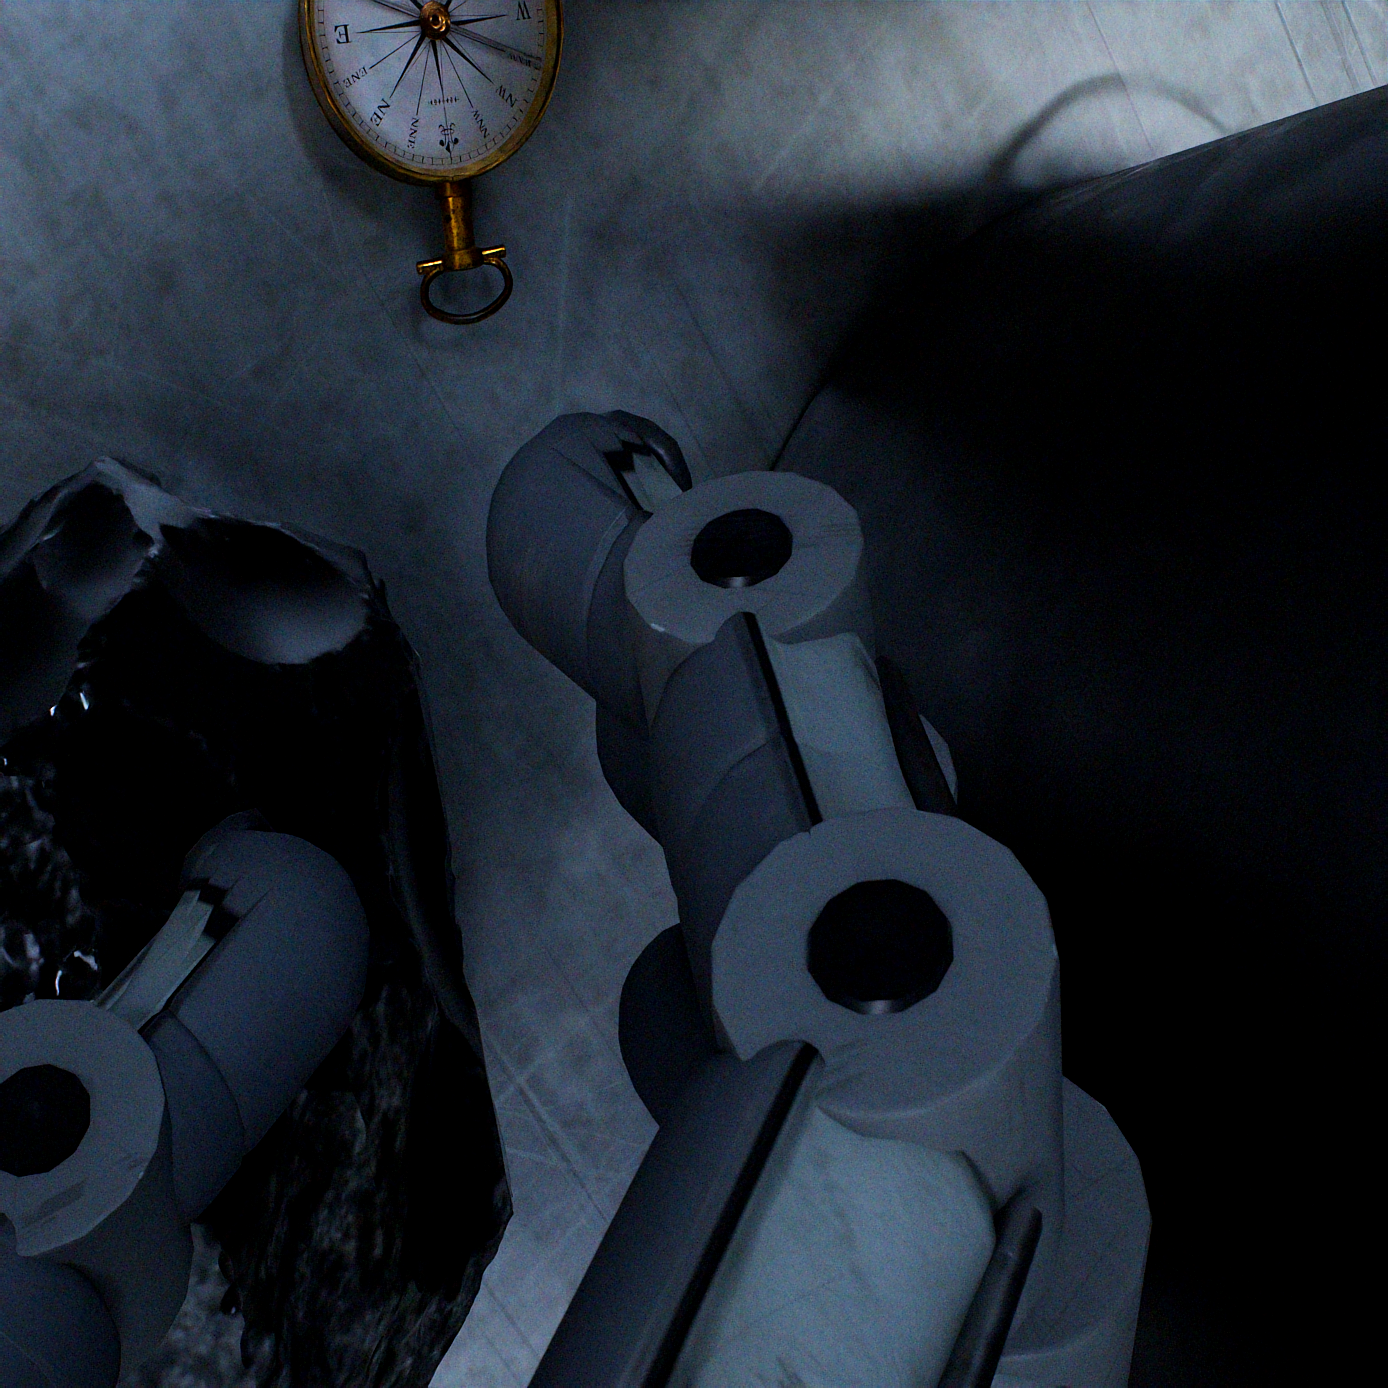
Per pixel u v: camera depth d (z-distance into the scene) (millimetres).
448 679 282
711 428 292
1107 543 179
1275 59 320
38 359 255
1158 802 156
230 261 262
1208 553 161
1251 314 178
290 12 261
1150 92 312
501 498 116
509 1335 301
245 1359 179
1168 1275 146
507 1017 293
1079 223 249
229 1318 177
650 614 100
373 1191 202
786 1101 73
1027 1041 74
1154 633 164
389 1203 205
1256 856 141
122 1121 122
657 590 101
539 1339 303
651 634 99
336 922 139
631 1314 67
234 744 205
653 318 286
